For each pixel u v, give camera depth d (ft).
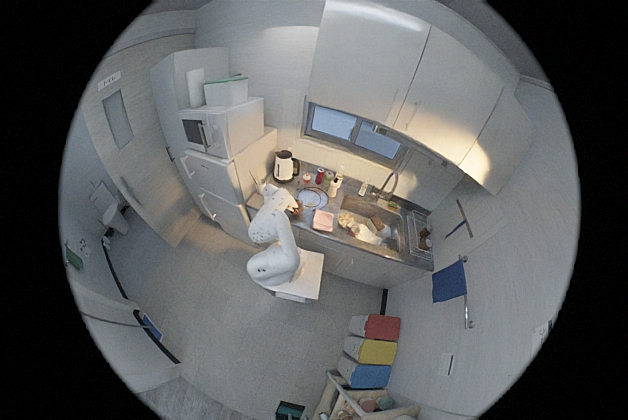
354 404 1.109
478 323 1.055
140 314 1.902
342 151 3.585
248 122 2.391
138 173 2.093
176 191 3.816
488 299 1.120
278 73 2.479
